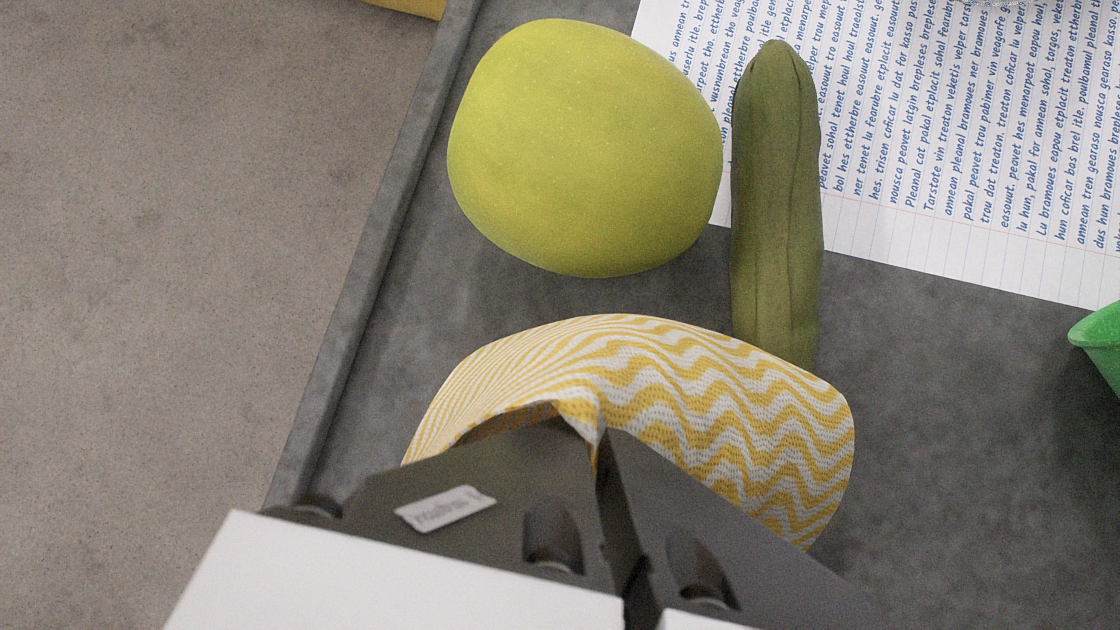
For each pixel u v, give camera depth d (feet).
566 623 0.267
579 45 0.844
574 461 0.418
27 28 4.360
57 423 3.860
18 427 3.871
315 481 1.066
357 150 4.054
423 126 1.123
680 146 0.855
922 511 1.001
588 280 1.098
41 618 3.664
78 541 3.728
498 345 0.924
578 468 0.409
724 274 1.085
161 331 3.922
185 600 0.239
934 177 1.091
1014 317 1.044
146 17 4.318
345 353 1.062
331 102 4.124
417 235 1.131
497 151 0.842
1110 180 1.072
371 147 4.052
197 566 3.662
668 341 0.706
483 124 0.847
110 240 4.049
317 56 4.188
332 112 4.111
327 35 4.211
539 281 1.103
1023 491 0.997
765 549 0.371
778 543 0.382
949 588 0.979
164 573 3.666
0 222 4.117
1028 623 0.964
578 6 1.190
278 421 3.780
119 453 3.805
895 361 1.043
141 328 3.933
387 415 1.078
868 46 1.140
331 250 3.947
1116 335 1.008
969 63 1.123
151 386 3.865
